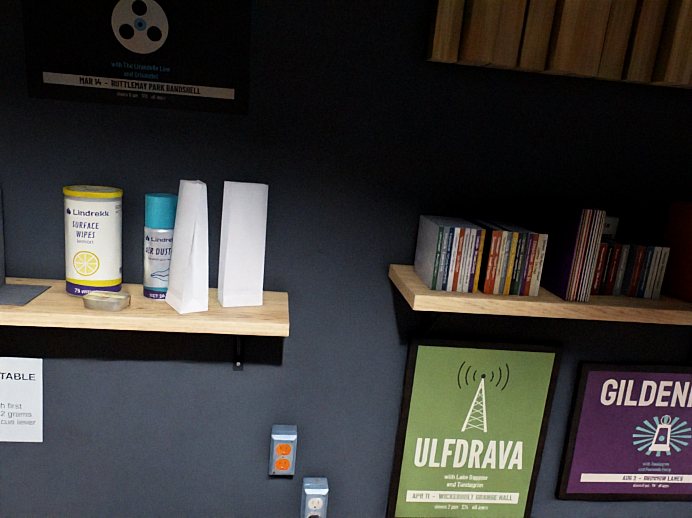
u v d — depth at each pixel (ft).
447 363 4.237
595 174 4.079
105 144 3.630
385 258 4.040
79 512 4.225
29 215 3.679
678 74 3.726
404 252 4.046
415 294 3.303
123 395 4.049
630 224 4.206
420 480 4.454
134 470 4.199
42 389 3.967
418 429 4.343
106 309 3.276
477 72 3.804
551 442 4.583
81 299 3.439
